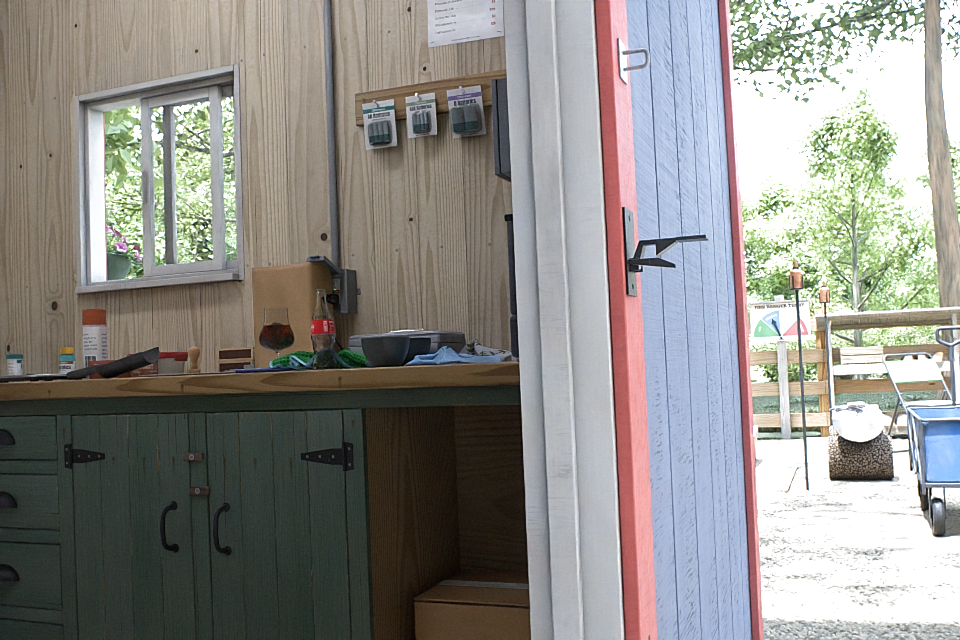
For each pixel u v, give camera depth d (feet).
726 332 6.539
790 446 29.030
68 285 9.611
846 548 13.758
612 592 3.212
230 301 8.855
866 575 12.089
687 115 5.355
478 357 6.242
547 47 3.309
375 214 8.308
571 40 3.318
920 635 9.448
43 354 9.719
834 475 20.914
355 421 6.347
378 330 8.267
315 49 8.585
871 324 30.762
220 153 9.104
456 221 8.019
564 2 3.331
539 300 3.297
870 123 70.715
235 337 8.824
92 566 7.165
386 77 8.305
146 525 6.979
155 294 9.188
